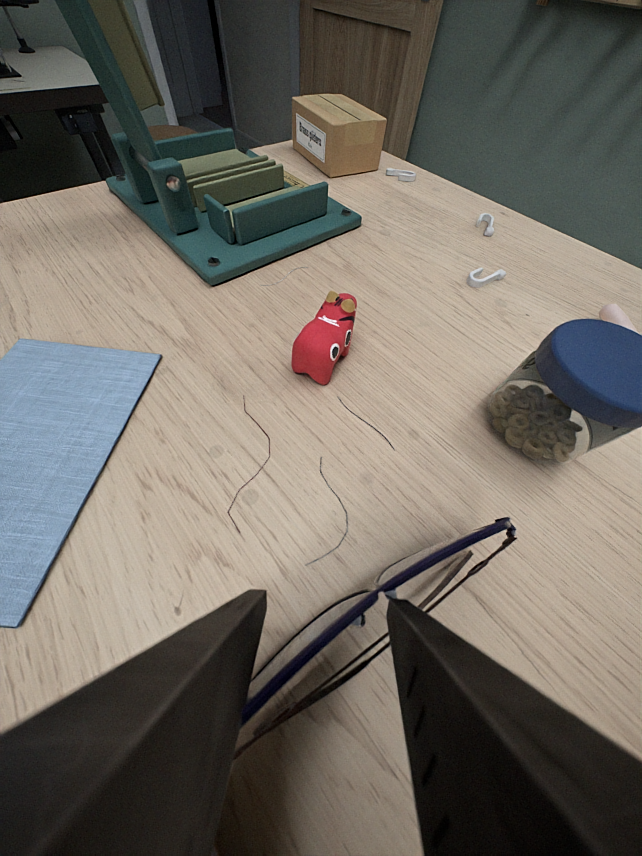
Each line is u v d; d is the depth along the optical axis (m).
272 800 0.110
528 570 0.158
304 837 0.106
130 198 0.316
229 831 0.106
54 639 0.130
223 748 0.066
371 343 0.240
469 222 0.362
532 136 1.261
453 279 0.296
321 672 0.130
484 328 0.259
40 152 1.296
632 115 1.045
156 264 0.278
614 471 0.192
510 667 0.135
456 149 1.489
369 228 0.339
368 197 0.380
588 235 1.298
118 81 0.208
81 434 0.179
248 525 0.161
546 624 0.145
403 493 0.176
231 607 0.085
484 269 0.309
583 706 0.130
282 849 0.104
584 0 0.975
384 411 0.206
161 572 0.146
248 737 0.118
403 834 0.108
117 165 1.131
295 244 0.294
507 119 1.290
